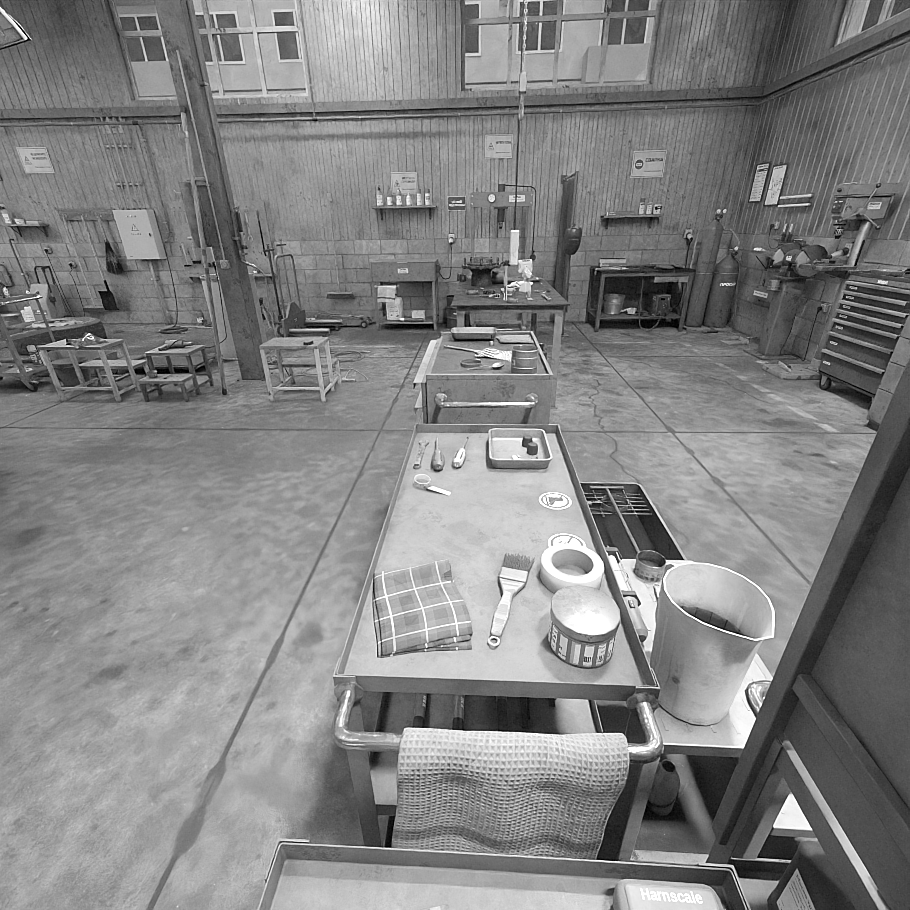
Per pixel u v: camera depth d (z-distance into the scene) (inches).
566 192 239.40
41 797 51.82
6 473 119.95
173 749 56.12
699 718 36.00
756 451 124.15
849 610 18.49
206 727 58.45
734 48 225.59
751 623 35.57
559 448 53.92
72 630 72.94
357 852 18.34
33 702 62.09
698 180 249.90
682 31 223.56
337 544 91.09
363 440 134.52
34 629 73.29
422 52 232.24
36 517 101.52
